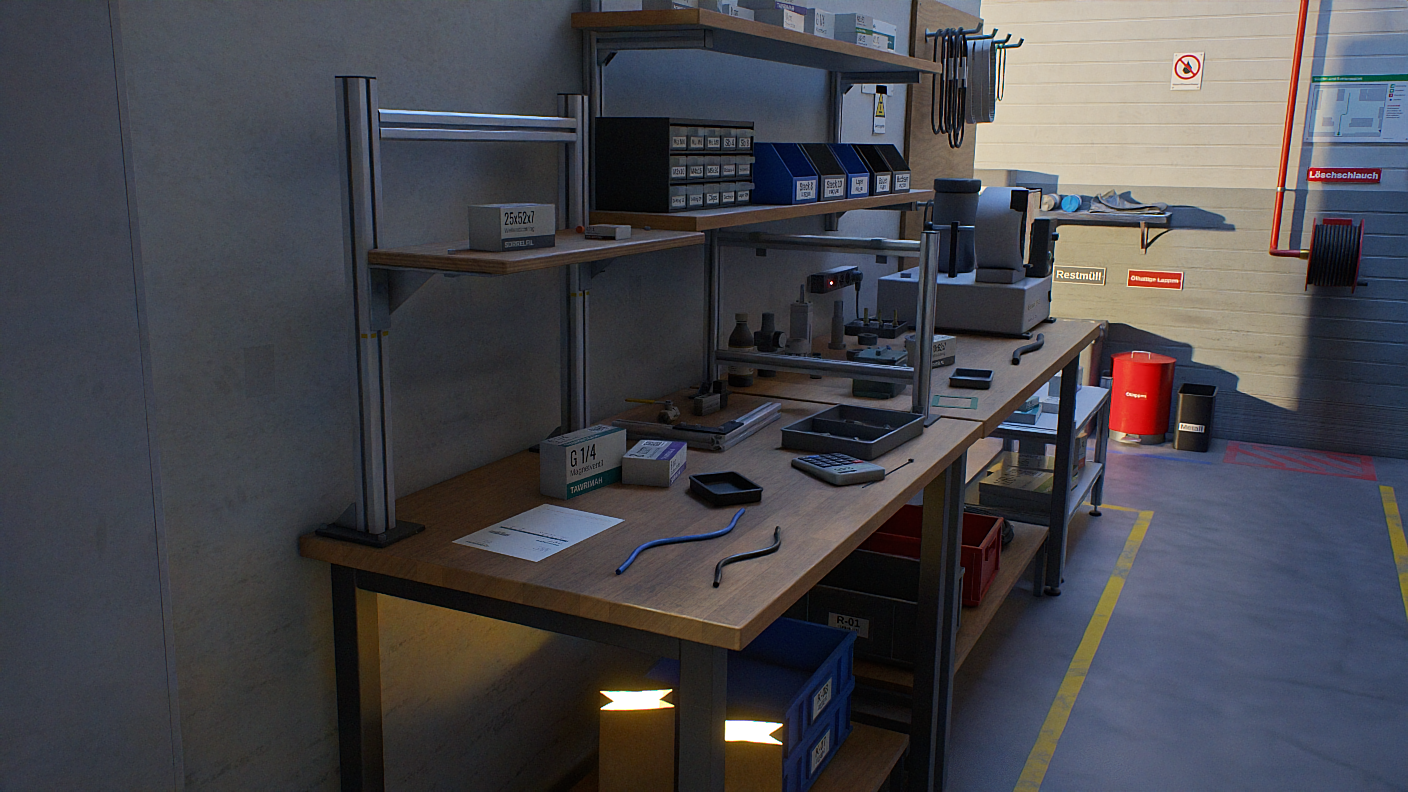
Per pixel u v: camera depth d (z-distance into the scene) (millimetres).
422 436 1888
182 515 1489
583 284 2053
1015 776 2808
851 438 2243
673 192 2192
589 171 2228
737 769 1969
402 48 1754
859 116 3566
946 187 3720
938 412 2490
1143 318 6145
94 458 1223
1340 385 5808
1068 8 6037
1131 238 6101
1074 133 6130
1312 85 5629
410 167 1796
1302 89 5654
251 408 1569
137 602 1288
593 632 1508
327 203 1652
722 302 2840
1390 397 5725
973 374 2860
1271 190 5785
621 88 2320
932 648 2467
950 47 4043
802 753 2198
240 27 1490
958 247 3633
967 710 3127
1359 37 5520
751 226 2944
